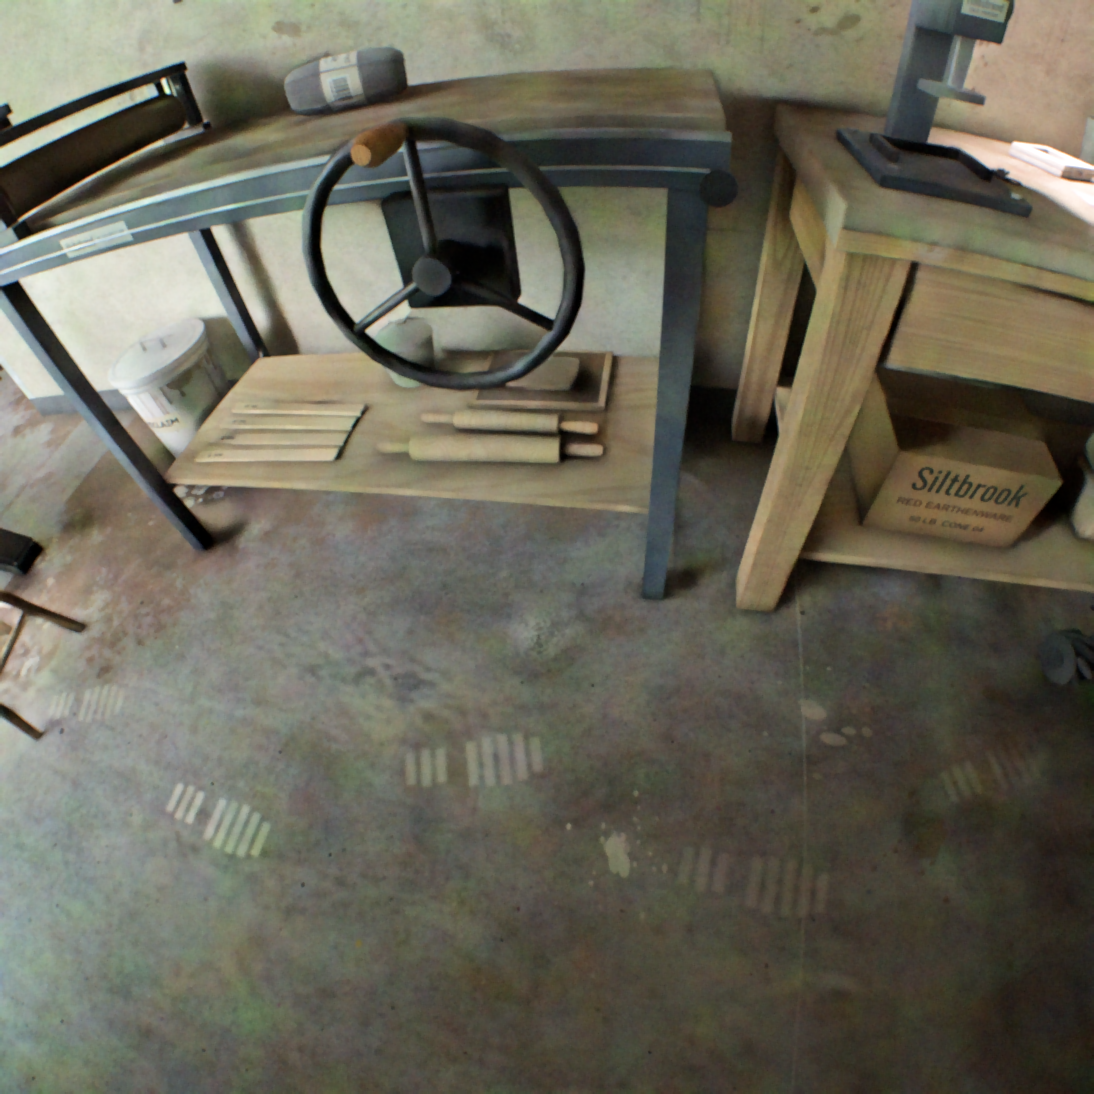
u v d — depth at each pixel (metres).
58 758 0.970
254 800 0.926
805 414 0.696
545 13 0.739
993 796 0.847
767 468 1.346
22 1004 0.666
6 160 0.945
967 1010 0.650
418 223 0.526
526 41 0.784
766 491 0.899
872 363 0.611
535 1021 0.711
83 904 0.792
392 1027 0.705
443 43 0.795
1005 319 0.524
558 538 1.249
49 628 1.182
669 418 0.750
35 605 1.045
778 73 0.765
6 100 0.812
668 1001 0.719
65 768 0.957
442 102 0.601
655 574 1.065
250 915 0.803
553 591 1.167
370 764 0.965
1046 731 0.902
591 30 0.756
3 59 0.728
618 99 0.528
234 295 1.240
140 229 0.562
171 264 1.243
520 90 0.614
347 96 0.635
